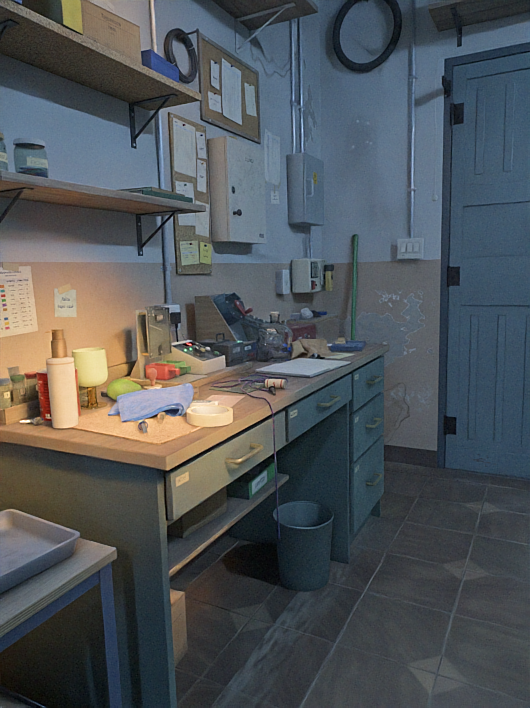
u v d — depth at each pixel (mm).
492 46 2573
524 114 2566
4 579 823
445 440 2965
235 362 1772
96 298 1567
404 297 2934
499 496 2596
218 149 2014
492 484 2741
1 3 1043
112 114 1592
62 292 1453
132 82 1474
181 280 1927
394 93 2807
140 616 1059
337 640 1621
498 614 1716
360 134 2917
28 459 1147
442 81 2558
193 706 1386
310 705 1378
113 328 1634
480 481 2784
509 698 1382
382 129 2861
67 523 1119
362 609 1762
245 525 2225
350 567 2013
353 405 1953
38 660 1233
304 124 2814
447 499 2579
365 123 2897
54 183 1173
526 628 1646
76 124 1474
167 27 1799
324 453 2012
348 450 1974
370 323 3041
